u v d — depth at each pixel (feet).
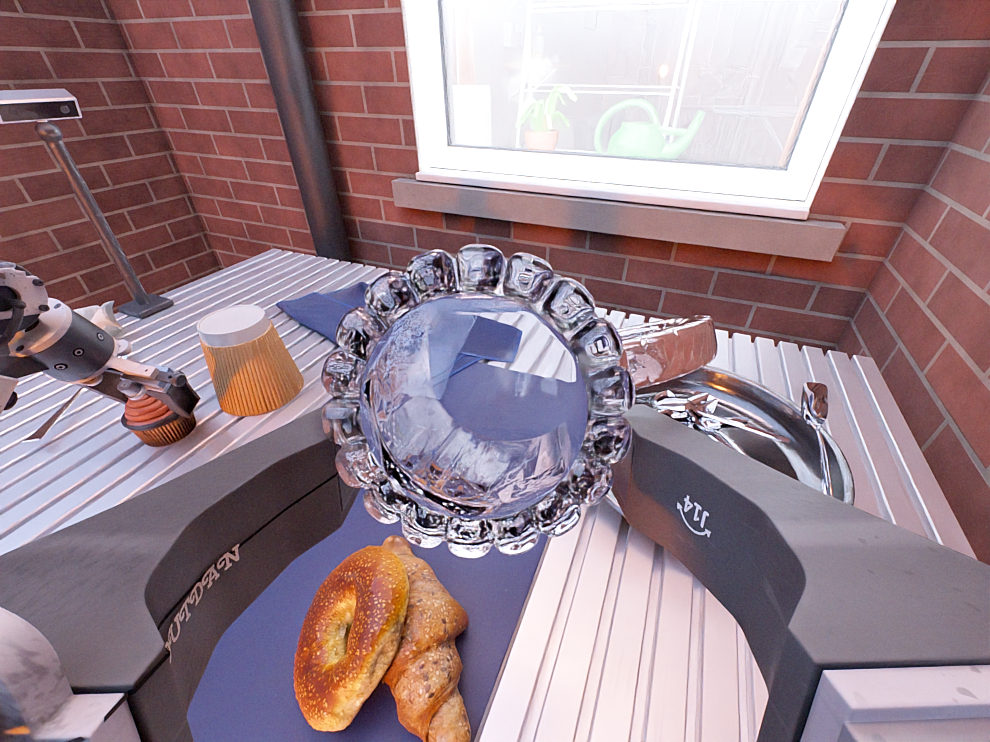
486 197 3.760
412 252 4.587
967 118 2.456
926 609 0.177
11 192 4.007
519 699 0.957
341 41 3.647
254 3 3.334
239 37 3.989
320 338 2.210
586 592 1.151
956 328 2.123
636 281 3.809
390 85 3.692
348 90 3.863
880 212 2.889
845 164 2.822
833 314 3.343
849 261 3.110
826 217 3.019
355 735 0.900
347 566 1.004
